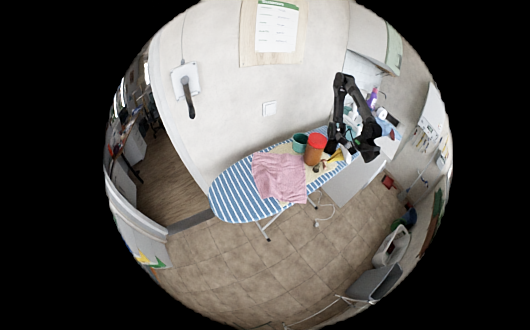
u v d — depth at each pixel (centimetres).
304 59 57.2
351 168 108.6
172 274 63.1
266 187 56.6
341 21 42.1
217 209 47.9
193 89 35.5
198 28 22.2
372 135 39.1
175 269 70.3
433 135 66.6
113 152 67.3
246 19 28.3
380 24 23.0
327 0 25.0
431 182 91.0
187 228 109.5
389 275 50.5
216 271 84.8
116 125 87.6
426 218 66.9
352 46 57.4
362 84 103.6
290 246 111.3
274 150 71.6
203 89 42.6
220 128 60.0
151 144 190.7
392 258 77.1
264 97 62.5
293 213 135.6
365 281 61.5
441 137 59.2
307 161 63.7
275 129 82.9
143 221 64.4
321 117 103.0
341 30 48.6
